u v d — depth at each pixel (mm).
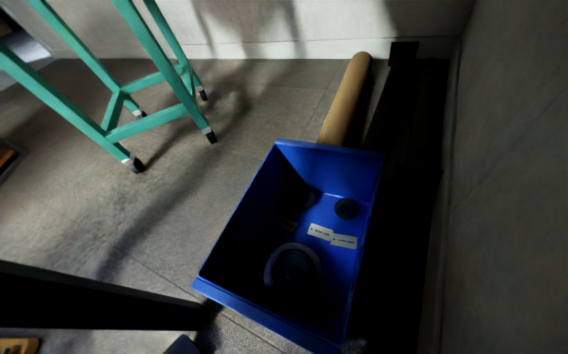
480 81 513
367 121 845
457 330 323
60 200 953
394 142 756
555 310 179
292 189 684
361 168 531
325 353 306
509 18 439
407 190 637
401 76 899
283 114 984
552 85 256
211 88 1278
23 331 631
